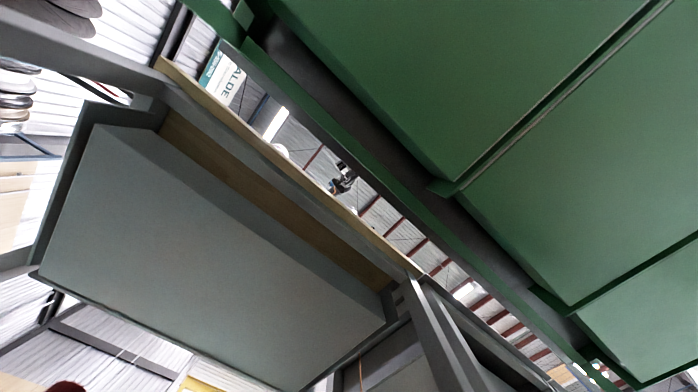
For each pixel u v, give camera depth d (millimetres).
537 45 330
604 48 335
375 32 321
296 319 512
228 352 555
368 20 316
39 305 3444
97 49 320
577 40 328
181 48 2379
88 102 324
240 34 396
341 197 6155
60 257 438
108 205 395
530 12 314
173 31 2187
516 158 396
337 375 775
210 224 412
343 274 552
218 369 5051
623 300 536
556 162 400
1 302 2811
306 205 518
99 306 484
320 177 5819
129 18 1880
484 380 409
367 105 427
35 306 3385
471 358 453
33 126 1844
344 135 483
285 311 502
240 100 4114
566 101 360
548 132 379
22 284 2888
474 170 401
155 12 2006
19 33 236
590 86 352
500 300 744
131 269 451
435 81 347
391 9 311
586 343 835
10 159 1502
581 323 612
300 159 5568
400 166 560
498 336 815
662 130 380
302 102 456
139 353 4389
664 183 418
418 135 379
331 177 5846
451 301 744
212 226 414
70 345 3857
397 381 655
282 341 541
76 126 337
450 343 502
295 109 505
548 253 479
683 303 542
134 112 396
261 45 457
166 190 385
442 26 319
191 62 2675
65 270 450
